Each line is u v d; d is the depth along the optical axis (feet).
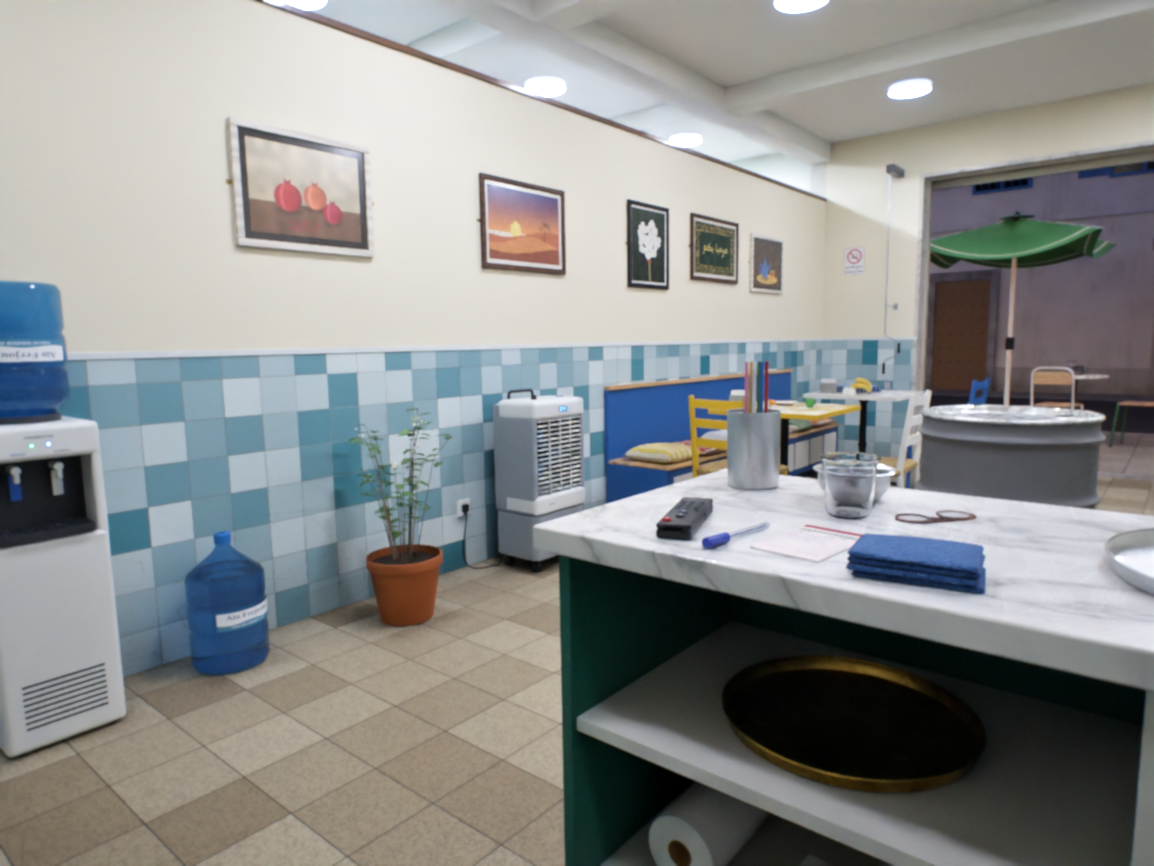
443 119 11.665
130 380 8.467
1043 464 8.599
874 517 3.382
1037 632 2.085
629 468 15.123
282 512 10.014
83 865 5.494
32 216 7.654
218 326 9.190
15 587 6.783
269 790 6.384
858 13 14.037
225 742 7.170
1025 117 19.963
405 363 11.417
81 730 7.282
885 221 22.554
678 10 13.784
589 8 12.478
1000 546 2.887
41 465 7.170
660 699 3.585
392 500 11.403
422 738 7.184
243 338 9.442
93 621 7.295
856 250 23.188
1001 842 2.537
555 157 13.726
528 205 13.203
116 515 8.449
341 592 10.812
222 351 9.232
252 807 6.152
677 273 17.210
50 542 6.975
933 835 2.578
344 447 10.687
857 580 2.512
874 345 23.155
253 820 5.983
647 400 16.422
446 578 12.060
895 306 22.454
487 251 12.518
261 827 5.894
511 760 6.782
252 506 9.684
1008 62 16.694
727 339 19.275
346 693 8.137
